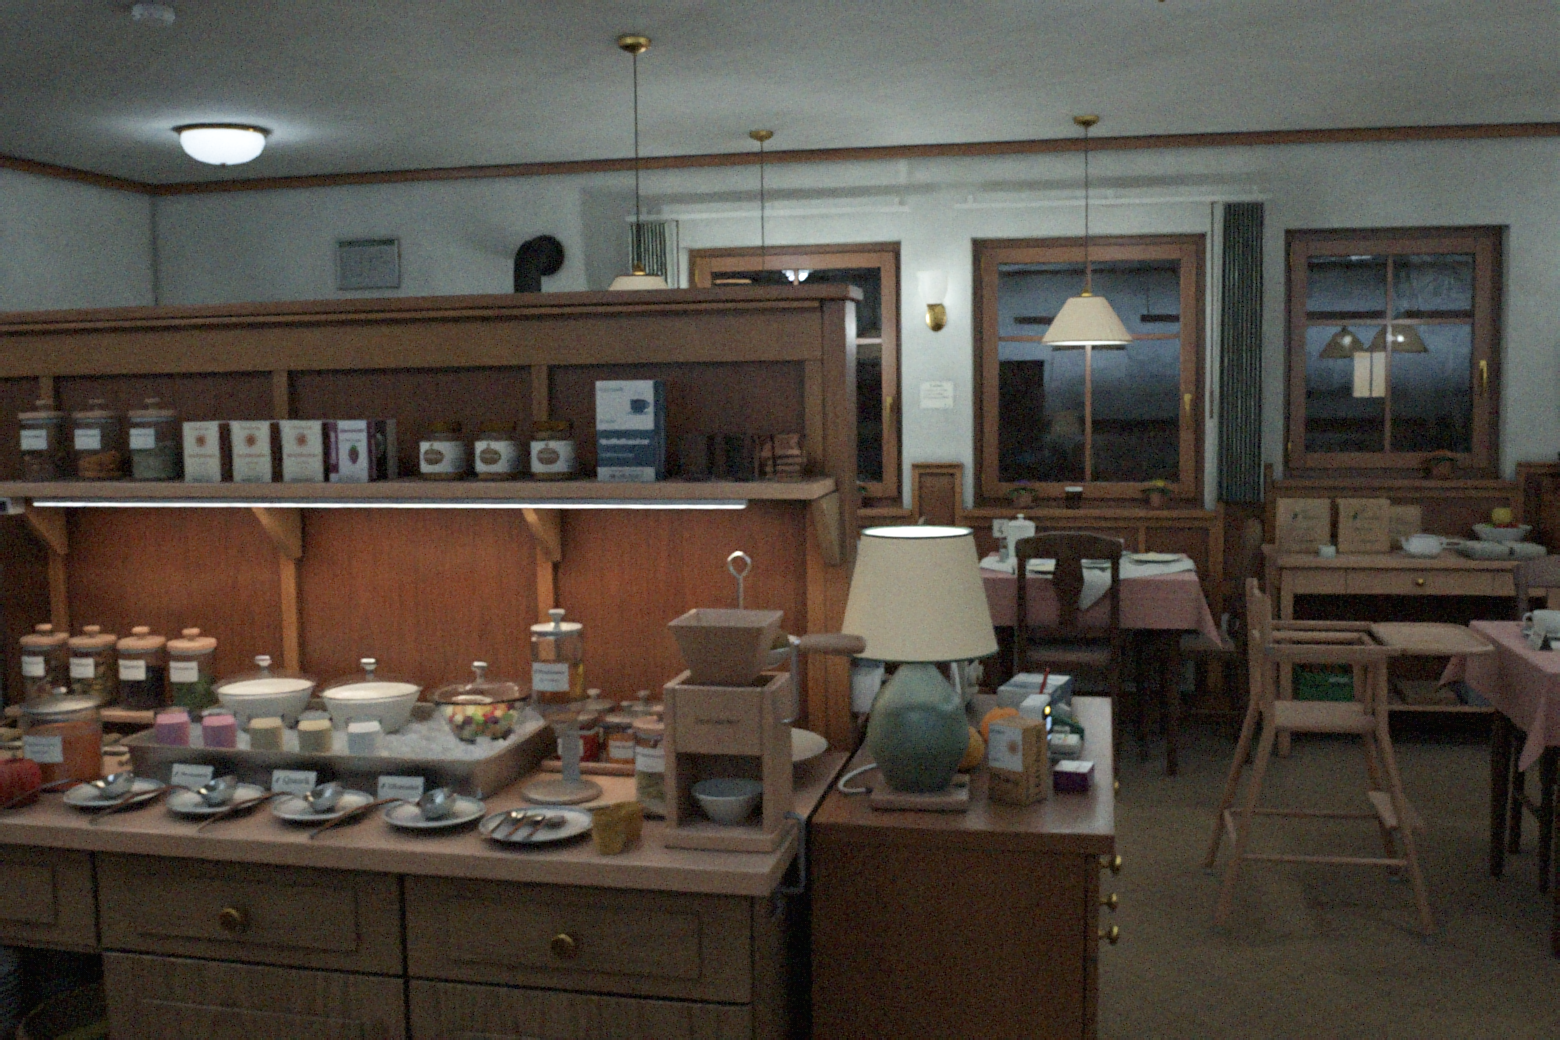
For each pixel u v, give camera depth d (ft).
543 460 7.935
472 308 8.370
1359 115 18.935
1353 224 20.119
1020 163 20.980
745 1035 6.349
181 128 18.582
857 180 21.478
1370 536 19.308
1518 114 18.803
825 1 13.132
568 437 7.978
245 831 6.799
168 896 6.876
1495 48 15.016
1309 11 13.544
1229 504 20.757
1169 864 14.904
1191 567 18.696
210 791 7.212
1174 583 17.830
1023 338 21.637
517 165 22.409
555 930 6.476
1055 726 8.204
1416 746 19.465
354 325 8.585
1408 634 13.498
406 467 8.647
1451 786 17.504
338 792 6.981
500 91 16.899
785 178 21.693
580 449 8.416
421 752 7.930
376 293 23.181
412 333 8.513
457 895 6.577
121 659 9.161
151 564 9.058
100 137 19.200
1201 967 12.237
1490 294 20.174
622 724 7.763
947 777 7.115
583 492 7.755
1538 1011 11.156
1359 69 16.100
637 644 8.442
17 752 8.145
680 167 21.943
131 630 9.128
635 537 8.392
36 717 8.707
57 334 9.006
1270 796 17.272
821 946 6.938
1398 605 20.393
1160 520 20.922
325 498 8.087
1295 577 18.862
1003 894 6.738
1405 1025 11.000
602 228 22.331
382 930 6.670
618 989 6.454
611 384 7.857
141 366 8.900
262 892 6.767
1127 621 17.959
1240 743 14.245
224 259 23.684
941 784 7.114
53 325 8.940
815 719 8.210
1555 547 19.162
